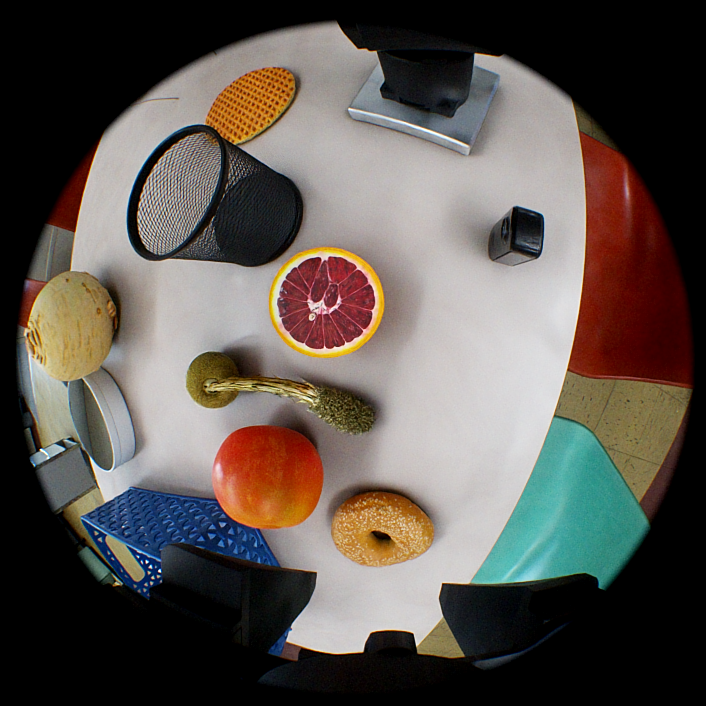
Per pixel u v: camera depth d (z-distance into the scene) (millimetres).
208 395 218
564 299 177
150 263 246
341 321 181
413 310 204
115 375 292
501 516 220
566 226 164
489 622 66
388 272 202
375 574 263
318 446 241
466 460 217
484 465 214
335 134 186
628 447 817
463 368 204
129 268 255
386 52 100
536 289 181
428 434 219
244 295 229
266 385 209
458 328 199
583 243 163
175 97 201
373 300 176
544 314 183
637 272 343
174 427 279
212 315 239
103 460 280
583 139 325
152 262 245
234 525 250
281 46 168
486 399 204
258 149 200
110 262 262
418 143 176
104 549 252
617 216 354
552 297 179
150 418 287
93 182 252
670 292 267
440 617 264
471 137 153
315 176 197
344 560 266
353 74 168
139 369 276
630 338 345
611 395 810
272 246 208
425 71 106
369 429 228
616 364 355
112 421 267
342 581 276
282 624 81
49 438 2033
